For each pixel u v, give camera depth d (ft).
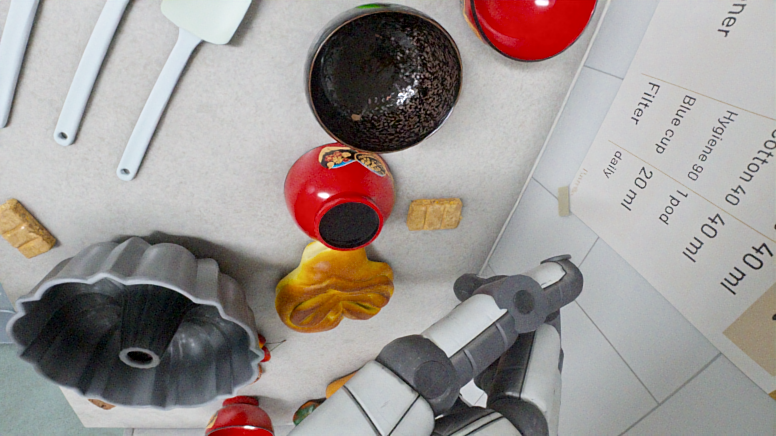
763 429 0.632
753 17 0.691
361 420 0.330
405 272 1.622
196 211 1.219
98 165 1.041
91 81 0.880
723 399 0.702
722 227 0.749
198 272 1.150
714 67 0.772
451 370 0.382
